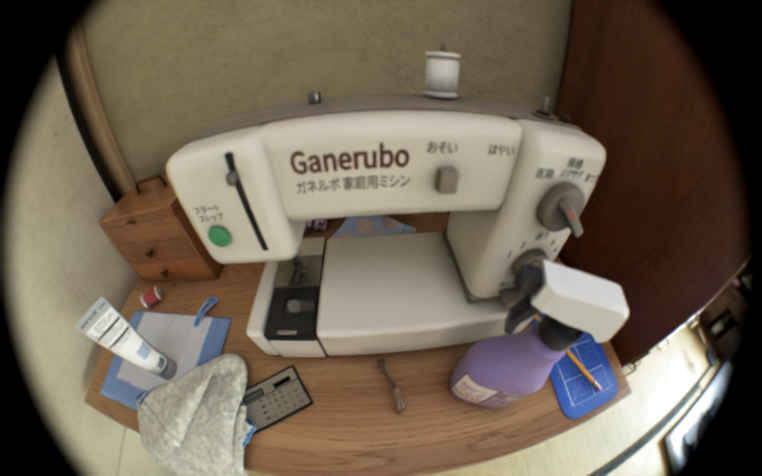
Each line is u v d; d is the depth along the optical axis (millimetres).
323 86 379
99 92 255
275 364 300
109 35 179
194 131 396
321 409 256
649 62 141
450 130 147
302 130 143
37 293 159
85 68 189
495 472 586
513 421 226
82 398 204
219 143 138
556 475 510
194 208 160
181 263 376
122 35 195
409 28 311
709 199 111
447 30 311
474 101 196
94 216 327
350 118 147
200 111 370
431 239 364
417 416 248
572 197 153
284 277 316
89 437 175
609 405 203
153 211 289
